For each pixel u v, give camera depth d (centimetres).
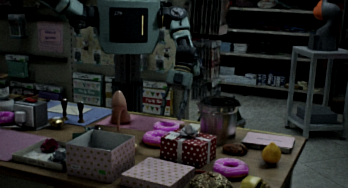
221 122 158.5
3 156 144.4
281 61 604.9
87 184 127.2
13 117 176.8
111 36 218.6
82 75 372.4
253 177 120.3
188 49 176.1
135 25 217.7
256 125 468.5
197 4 329.7
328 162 376.1
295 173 352.5
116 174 130.2
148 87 355.3
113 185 127.0
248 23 588.8
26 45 397.3
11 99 193.7
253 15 605.5
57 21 379.0
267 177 134.9
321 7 414.7
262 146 157.0
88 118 185.9
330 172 356.1
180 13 220.9
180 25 218.1
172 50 344.4
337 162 376.6
